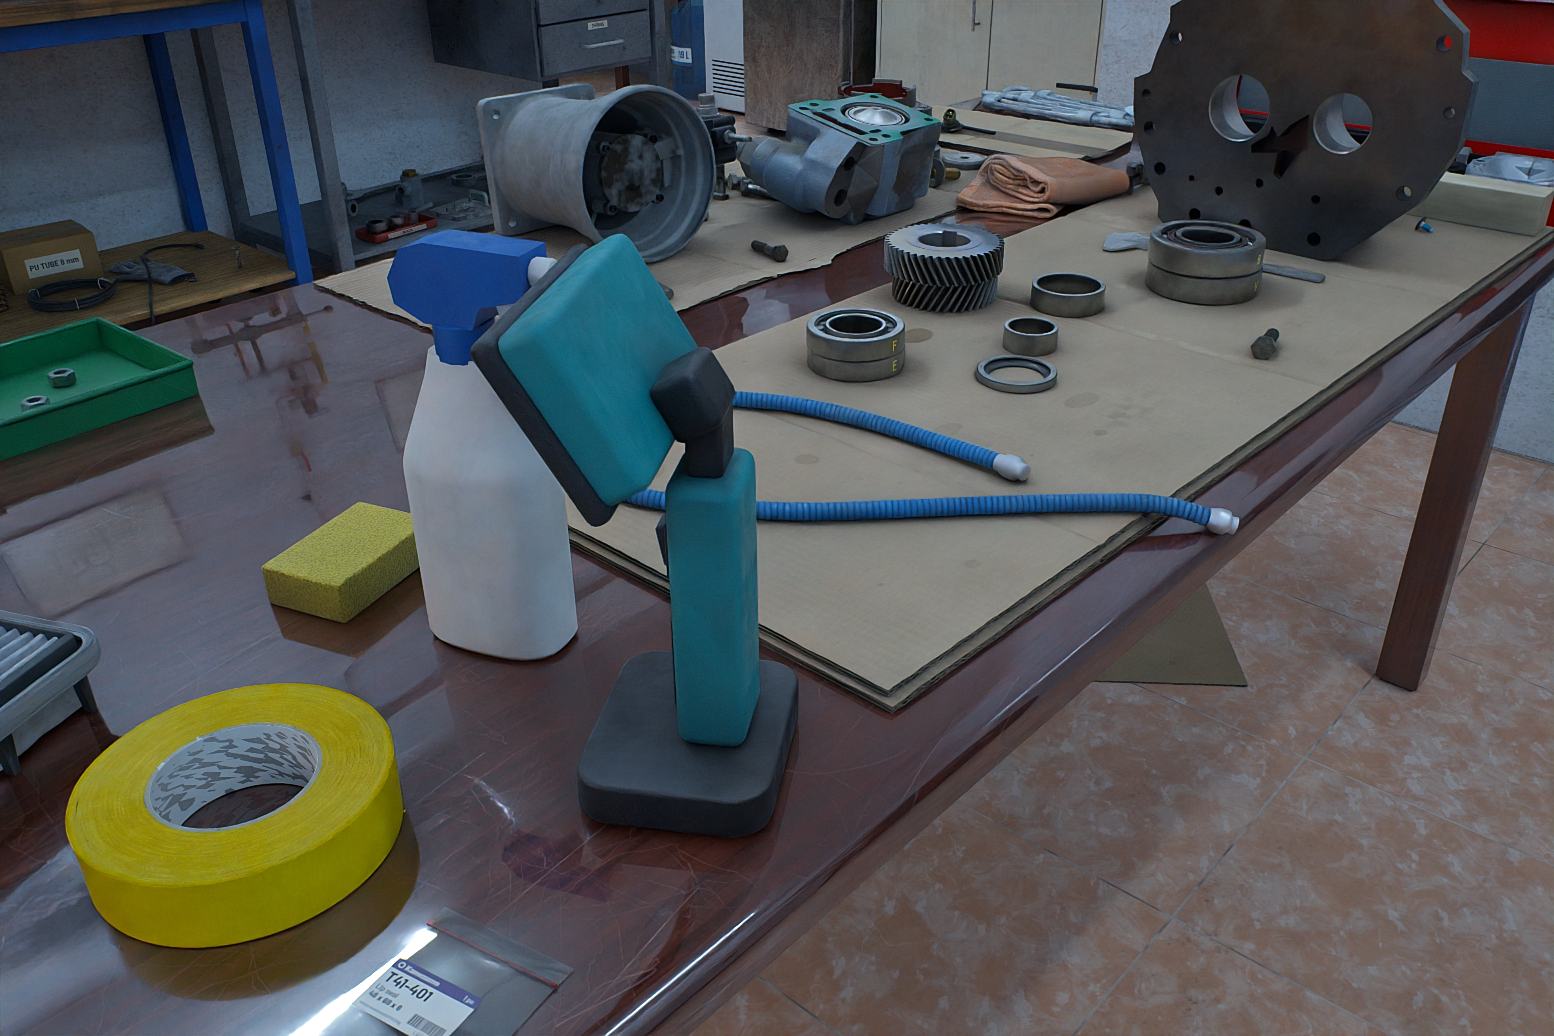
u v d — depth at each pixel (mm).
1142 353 1165
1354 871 1659
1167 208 1490
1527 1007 1472
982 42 4463
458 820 659
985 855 1689
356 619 820
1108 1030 1449
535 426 536
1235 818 1746
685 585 614
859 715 731
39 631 725
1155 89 1449
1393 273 1353
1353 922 1584
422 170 3980
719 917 601
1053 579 841
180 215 3475
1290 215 1395
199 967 577
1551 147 1675
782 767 674
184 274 3104
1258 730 1909
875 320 1142
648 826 645
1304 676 2024
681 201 1468
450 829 653
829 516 895
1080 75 4268
